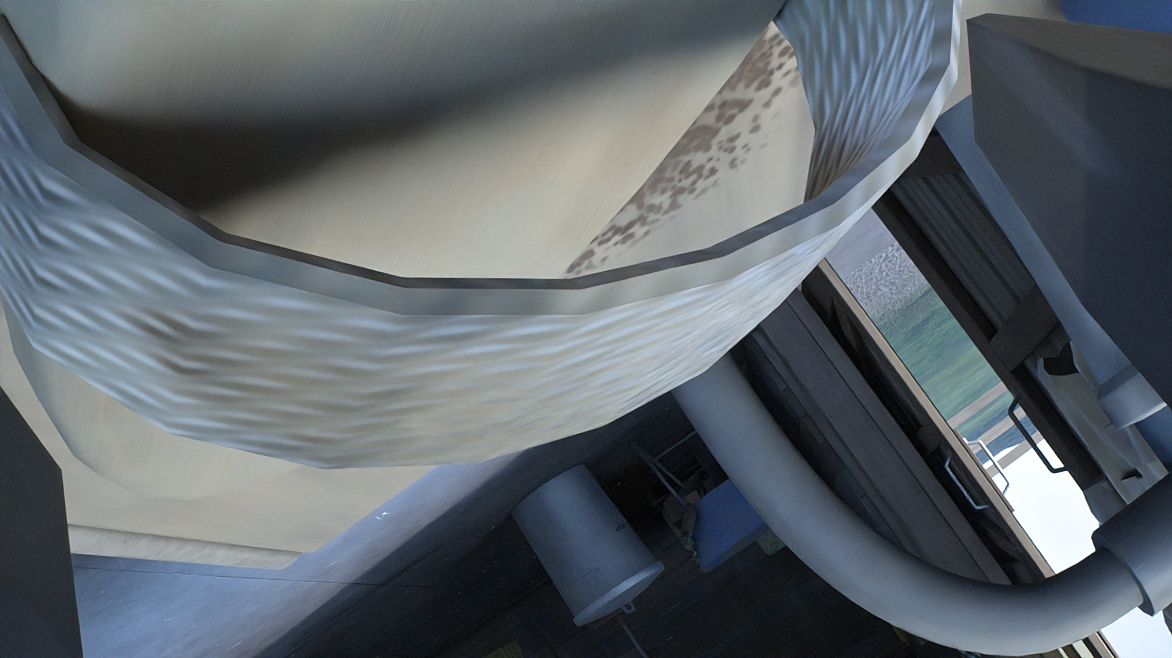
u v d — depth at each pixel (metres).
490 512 5.993
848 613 9.183
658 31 0.142
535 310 0.099
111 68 0.092
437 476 4.795
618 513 6.245
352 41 0.108
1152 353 0.080
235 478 0.185
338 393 0.104
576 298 0.100
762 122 0.332
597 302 0.101
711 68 0.160
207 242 0.091
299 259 0.093
